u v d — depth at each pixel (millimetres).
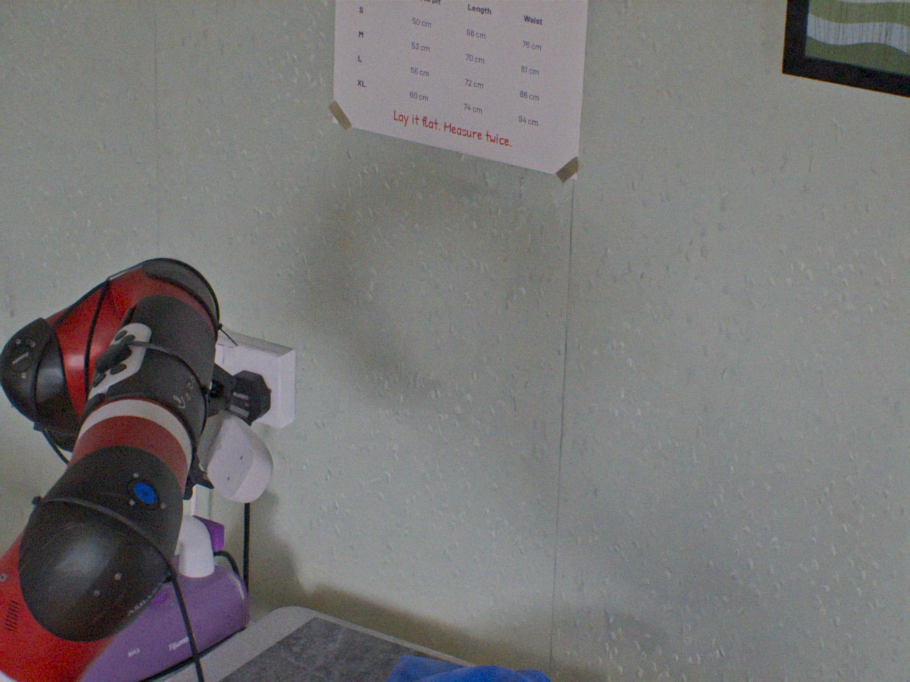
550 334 2715
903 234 2462
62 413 2271
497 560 2843
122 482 1890
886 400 2525
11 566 1897
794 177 2506
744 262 2564
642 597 2753
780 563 2647
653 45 2546
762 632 2684
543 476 2775
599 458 2729
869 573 2594
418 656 2802
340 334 2866
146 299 2163
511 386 2762
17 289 3112
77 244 3038
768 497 2631
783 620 2666
